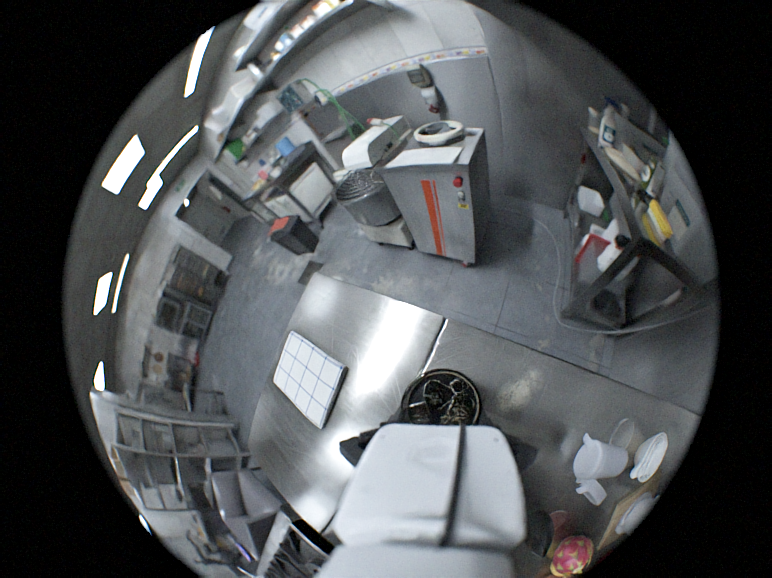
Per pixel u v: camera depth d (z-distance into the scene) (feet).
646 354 0.939
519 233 3.792
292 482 1.085
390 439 0.366
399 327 1.256
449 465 0.258
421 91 2.341
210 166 7.081
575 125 1.203
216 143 4.943
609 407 0.485
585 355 2.338
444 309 3.958
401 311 1.292
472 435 0.350
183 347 9.200
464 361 1.017
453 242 3.360
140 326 5.257
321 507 0.909
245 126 4.007
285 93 2.404
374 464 0.275
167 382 6.927
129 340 4.143
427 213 2.929
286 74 1.888
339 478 0.990
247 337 6.841
